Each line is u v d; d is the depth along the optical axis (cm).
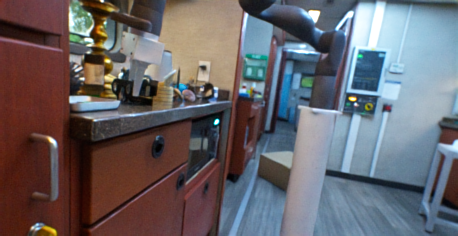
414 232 190.4
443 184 184.5
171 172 76.2
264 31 305.5
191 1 132.6
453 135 247.5
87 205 43.0
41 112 31.4
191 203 98.8
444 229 201.7
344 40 94.3
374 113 276.2
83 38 109.7
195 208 105.4
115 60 119.1
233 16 129.0
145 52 52.3
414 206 241.9
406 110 274.7
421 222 209.1
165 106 66.4
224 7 129.3
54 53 31.9
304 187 100.8
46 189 33.8
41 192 33.2
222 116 135.3
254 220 178.0
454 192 233.9
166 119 61.0
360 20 271.2
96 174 43.0
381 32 268.6
